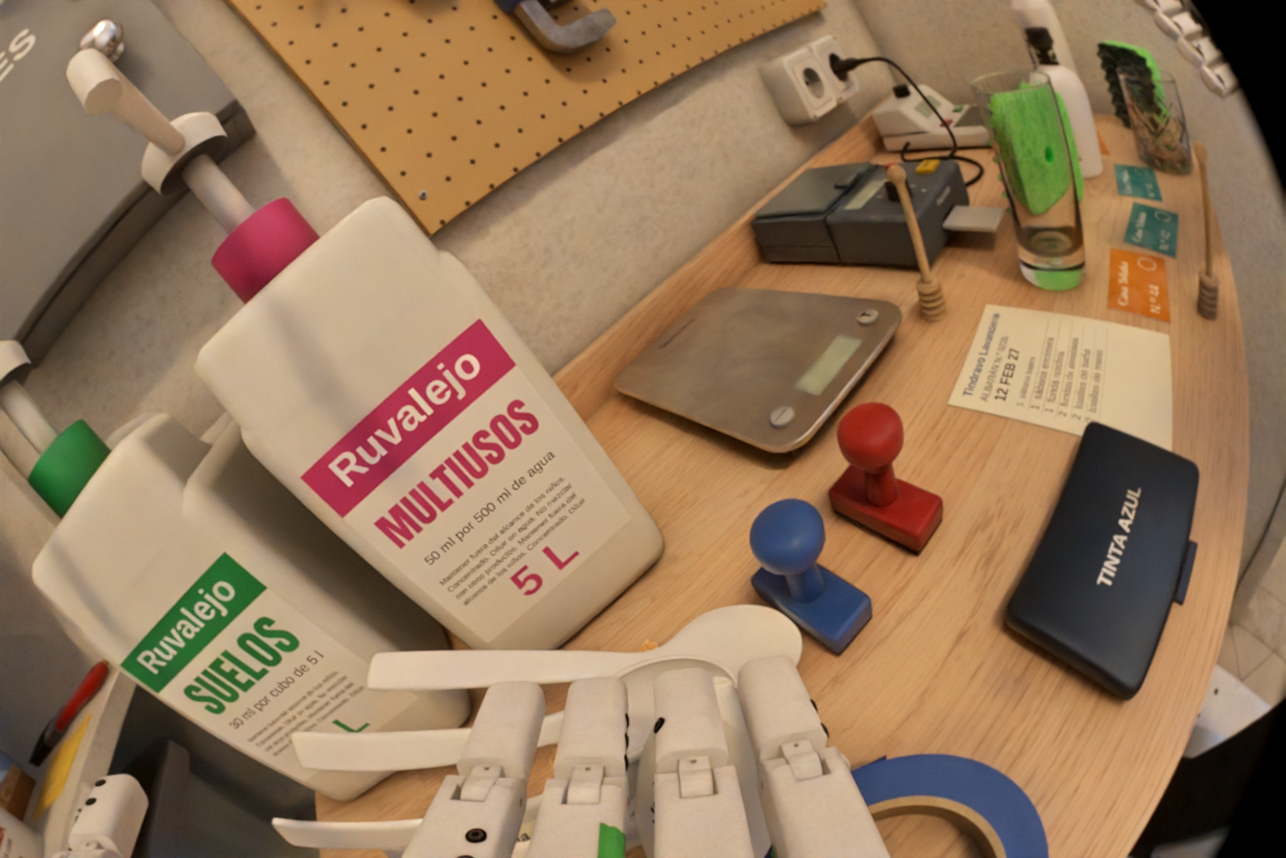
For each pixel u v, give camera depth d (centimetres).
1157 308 11.0
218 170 18.2
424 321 20.2
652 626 25.6
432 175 35.5
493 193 39.1
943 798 9.1
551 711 25.3
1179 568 5.9
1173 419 8.8
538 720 10.6
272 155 32.7
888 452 16.8
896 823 11.0
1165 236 10.6
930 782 9.9
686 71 40.4
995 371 20.1
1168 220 10.3
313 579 23.2
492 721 10.1
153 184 16.9
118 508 18.1
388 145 33.7
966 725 11.6
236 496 22.2
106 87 7.2
